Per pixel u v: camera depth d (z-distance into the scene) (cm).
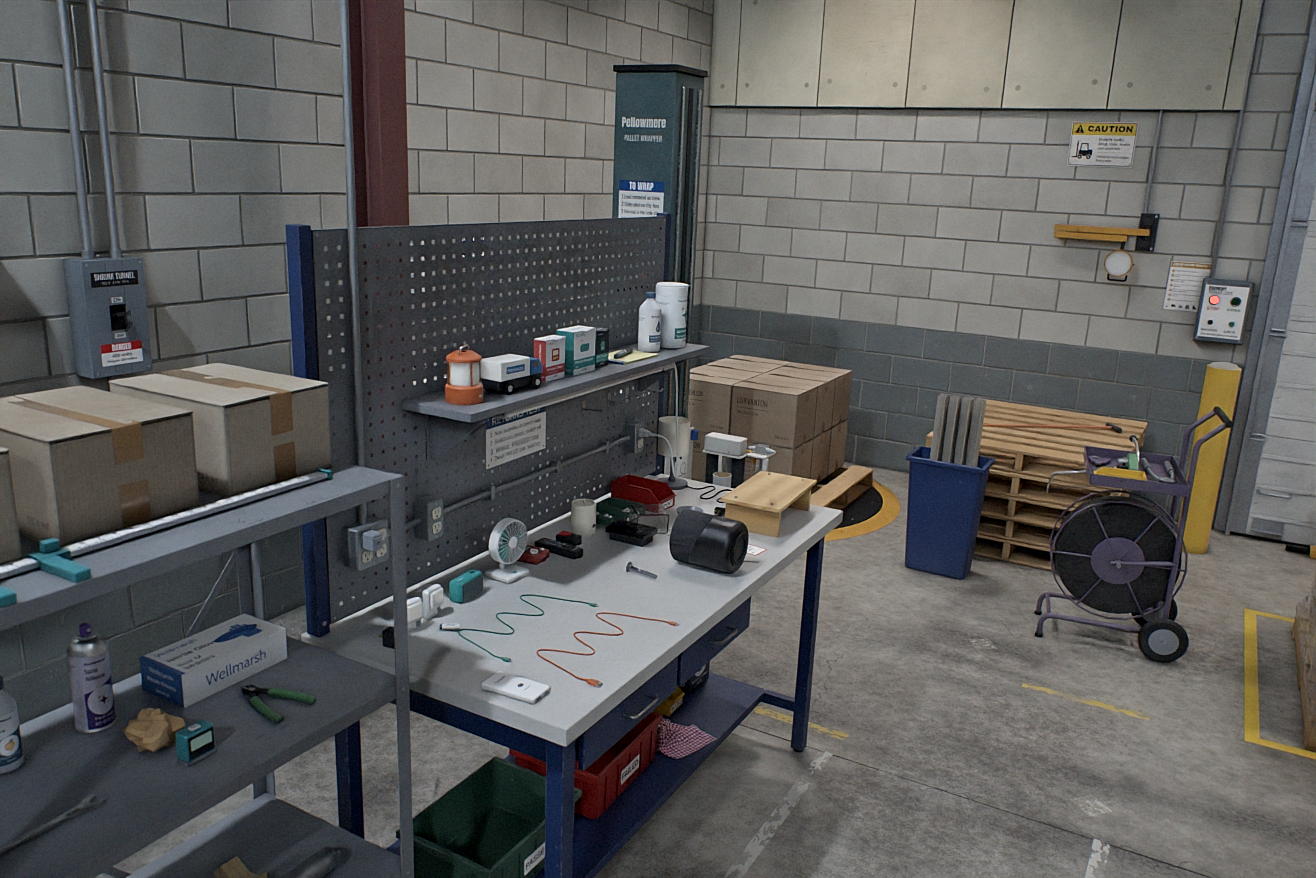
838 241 698.4
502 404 247.6
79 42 333.4
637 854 302.5
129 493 158.2
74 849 149.8
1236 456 603.0
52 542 144.4
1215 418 553.7
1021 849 312.2
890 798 335.1
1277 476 589.6
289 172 414.8
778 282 726.6
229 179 390.9
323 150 428.2
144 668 193.0
